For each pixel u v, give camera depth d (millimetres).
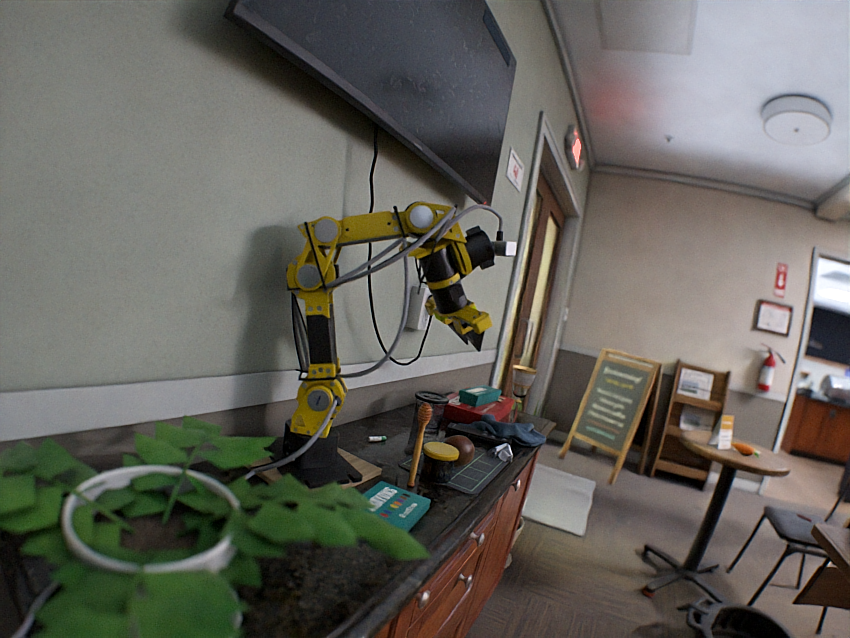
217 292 555
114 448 435
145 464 315
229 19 377
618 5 1432
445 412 1139
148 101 380
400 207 939
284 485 347
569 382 3649
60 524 200
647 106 2259
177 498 296
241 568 254
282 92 559
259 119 538
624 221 3414
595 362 3541
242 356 623
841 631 974
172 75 394
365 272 557
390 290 983
